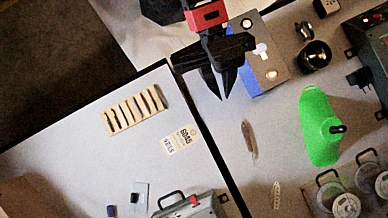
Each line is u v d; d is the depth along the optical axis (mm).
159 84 831
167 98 829
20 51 1692
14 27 1698
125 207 834
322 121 703
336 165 791
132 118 821
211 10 435
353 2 792
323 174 736
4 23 1704
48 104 1671
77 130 848
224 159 815
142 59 998
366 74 740
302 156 799
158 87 831
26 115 1682
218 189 815
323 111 733
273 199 797
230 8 978
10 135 1689
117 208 836
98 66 1650
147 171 831
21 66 1689
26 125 1681
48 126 856
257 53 610
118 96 840
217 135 817
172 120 827
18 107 1687
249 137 799
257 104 810
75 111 850
